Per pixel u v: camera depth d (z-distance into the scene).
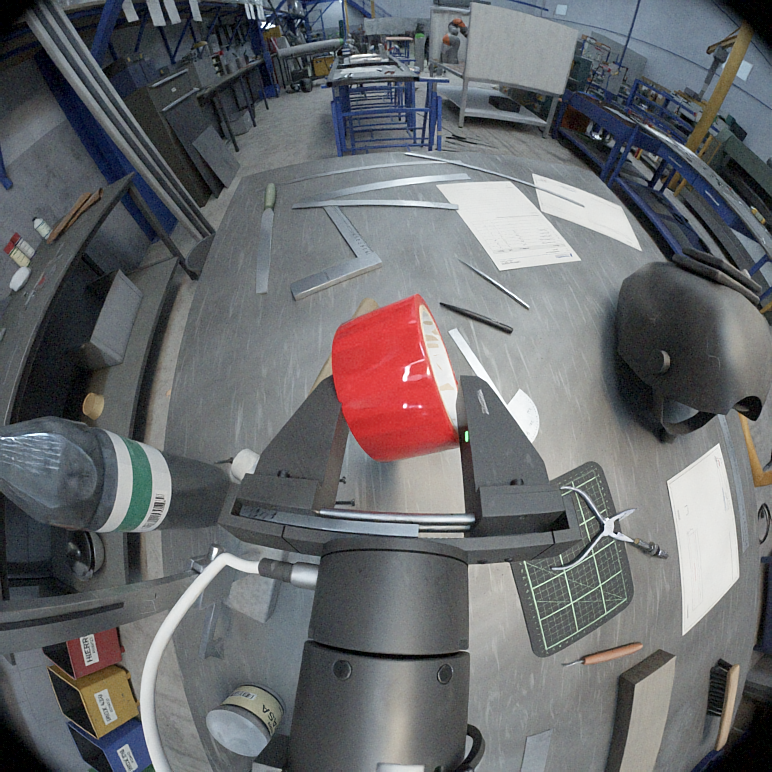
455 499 0.325
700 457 0.305
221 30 1.979
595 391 0.368
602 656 0.203
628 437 0.336
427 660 0.055
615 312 0.423
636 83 2.130
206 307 0.459
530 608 0.259
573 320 0.417
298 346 0.416
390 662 0.054
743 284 0.183
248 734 0.144
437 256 0.476
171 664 0.801
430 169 0.607
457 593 0.075
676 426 0.312
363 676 0.051
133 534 1.091
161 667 0.781
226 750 0.161
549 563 0.280
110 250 1.545
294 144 2.581
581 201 0.565
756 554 0.196
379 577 0.073
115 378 1.186
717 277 0.186
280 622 0.268
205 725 0.181
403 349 0.139
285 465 0.123
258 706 0.184
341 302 0.443
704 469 0.295
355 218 0.528
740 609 0.159
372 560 0.078
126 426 1.077
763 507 0.811
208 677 0.224
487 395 0.147
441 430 0.143
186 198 1.405
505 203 0.544
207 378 0.403
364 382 0.145
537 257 0.473
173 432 0.370
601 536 0.278
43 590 0.628
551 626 0.245
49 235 0.774
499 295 0.439
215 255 0.515
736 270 0.170
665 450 0.320
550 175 0.615
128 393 1.146
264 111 3.481
